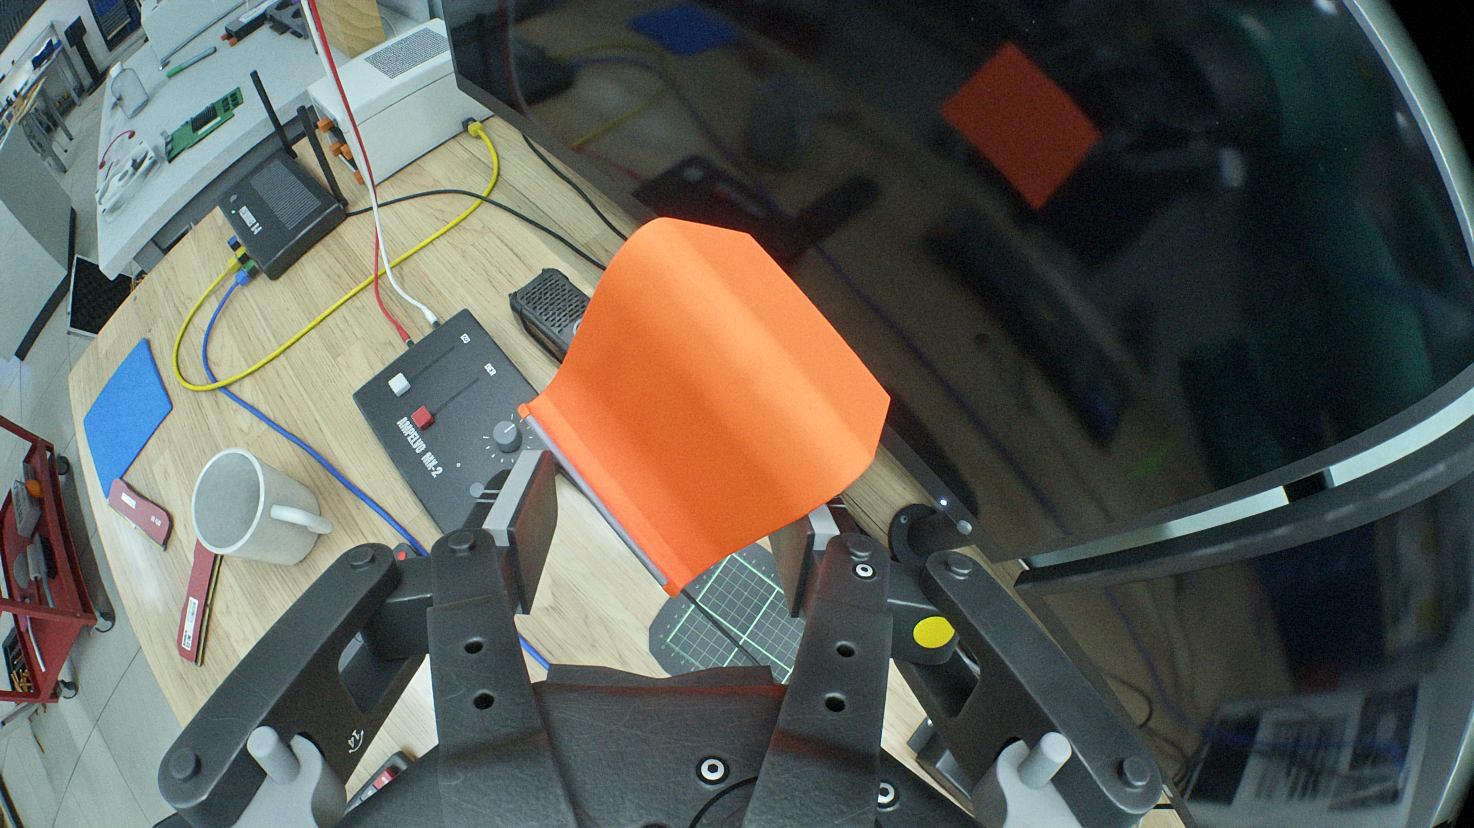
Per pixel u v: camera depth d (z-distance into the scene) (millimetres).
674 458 118
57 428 921
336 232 464
